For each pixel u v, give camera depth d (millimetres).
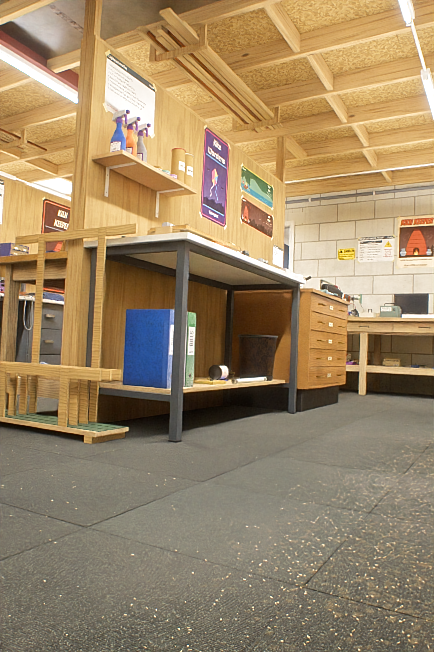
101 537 1071
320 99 4305
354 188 6156
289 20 3232
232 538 1099
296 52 3421
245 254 2812
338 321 4109
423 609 812
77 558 959
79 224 2505
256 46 3575
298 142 5219
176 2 3071
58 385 2589
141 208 2879
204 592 846
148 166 2601
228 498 1397
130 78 2773
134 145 2561
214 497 1401
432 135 4634
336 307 4055
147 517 1212
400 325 5167
